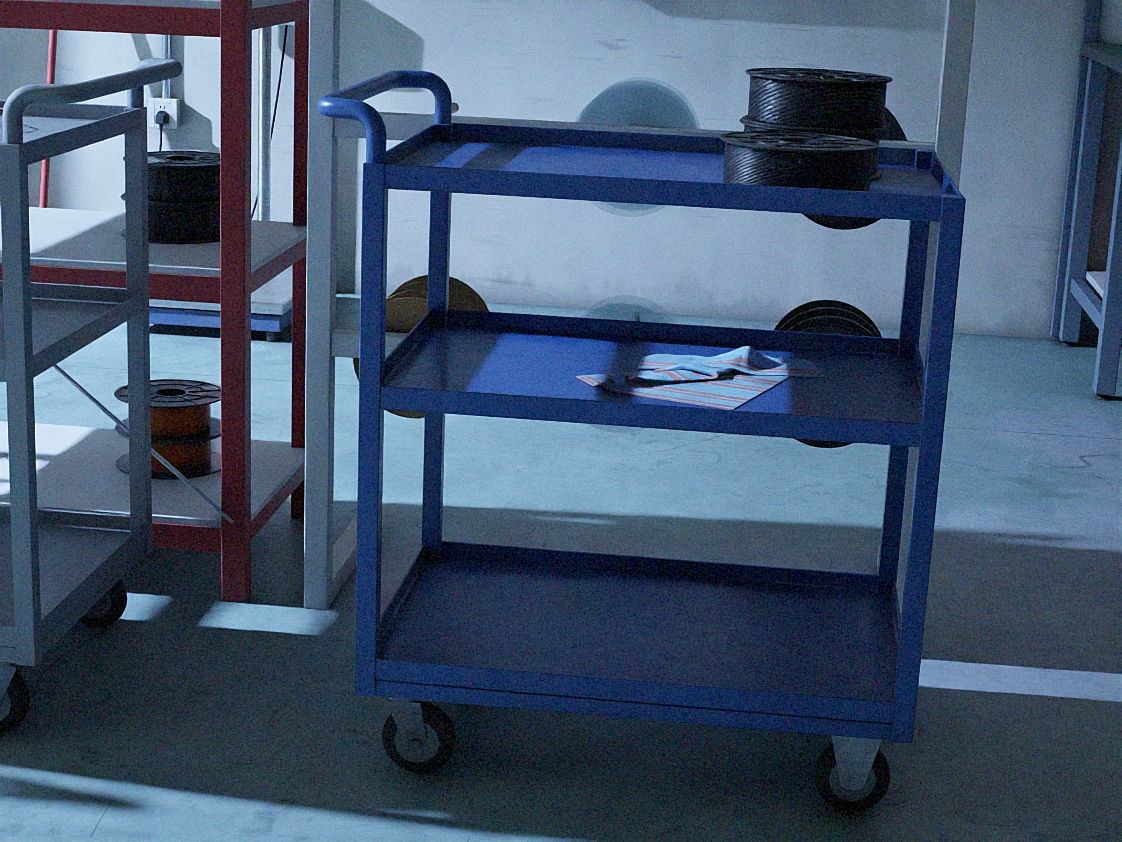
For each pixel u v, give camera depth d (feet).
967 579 11.261
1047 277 17.867
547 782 8.412
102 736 8.668
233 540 10.302
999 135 17.591
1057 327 17.863
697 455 13.616
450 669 8.175
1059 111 17.471
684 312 18.369
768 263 18.152
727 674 8.408
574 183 7.582
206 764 8.437
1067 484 13.287
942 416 7.634
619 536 11.777
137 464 9.770
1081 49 17.209
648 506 12.398
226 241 9.884
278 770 8.412
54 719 8.822
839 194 7.467
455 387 8.252
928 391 7.616
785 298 18.217
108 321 9.066
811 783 8.507
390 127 9.647
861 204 7.467
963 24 9.167
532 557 9.717
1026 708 9.422
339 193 18.479
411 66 18.084
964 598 10.940
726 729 9.040
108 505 10.470
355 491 12.449
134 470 9.780
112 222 11.231
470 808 8.136
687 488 12.823
